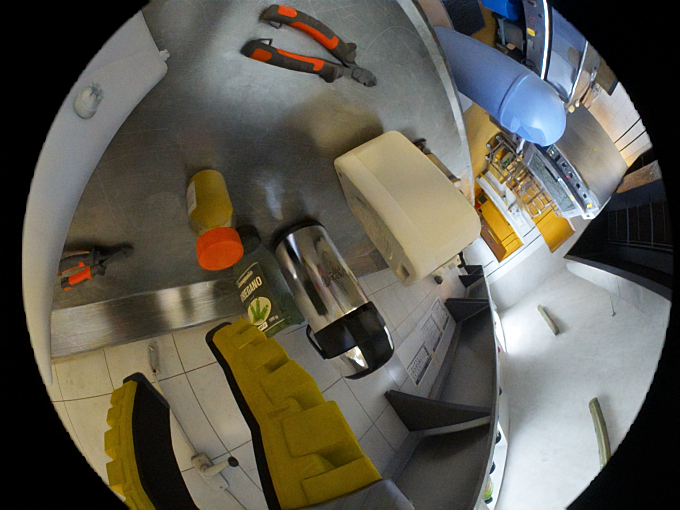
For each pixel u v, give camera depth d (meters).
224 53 0.090
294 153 0.271
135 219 0.166
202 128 0.151
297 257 0.418
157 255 0.246
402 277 0.390
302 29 0.094
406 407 0.545
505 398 1.405
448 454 0.345
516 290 3.711
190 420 0.231
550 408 0.845
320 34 0.104
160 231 0.218
